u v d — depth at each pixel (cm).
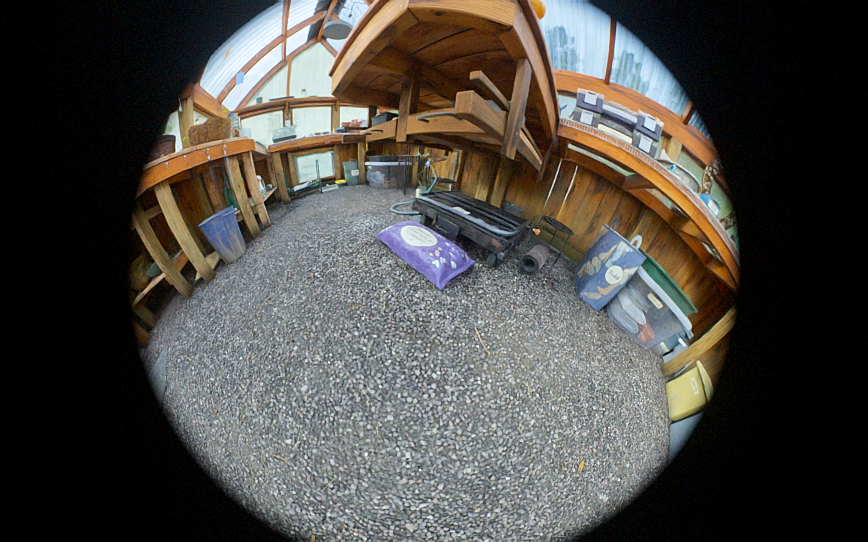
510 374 33.5
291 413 16.1
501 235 57.2
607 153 24.4
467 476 12.6
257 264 48.5
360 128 45.7
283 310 36.5
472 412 25.8
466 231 63.0
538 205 101.2
